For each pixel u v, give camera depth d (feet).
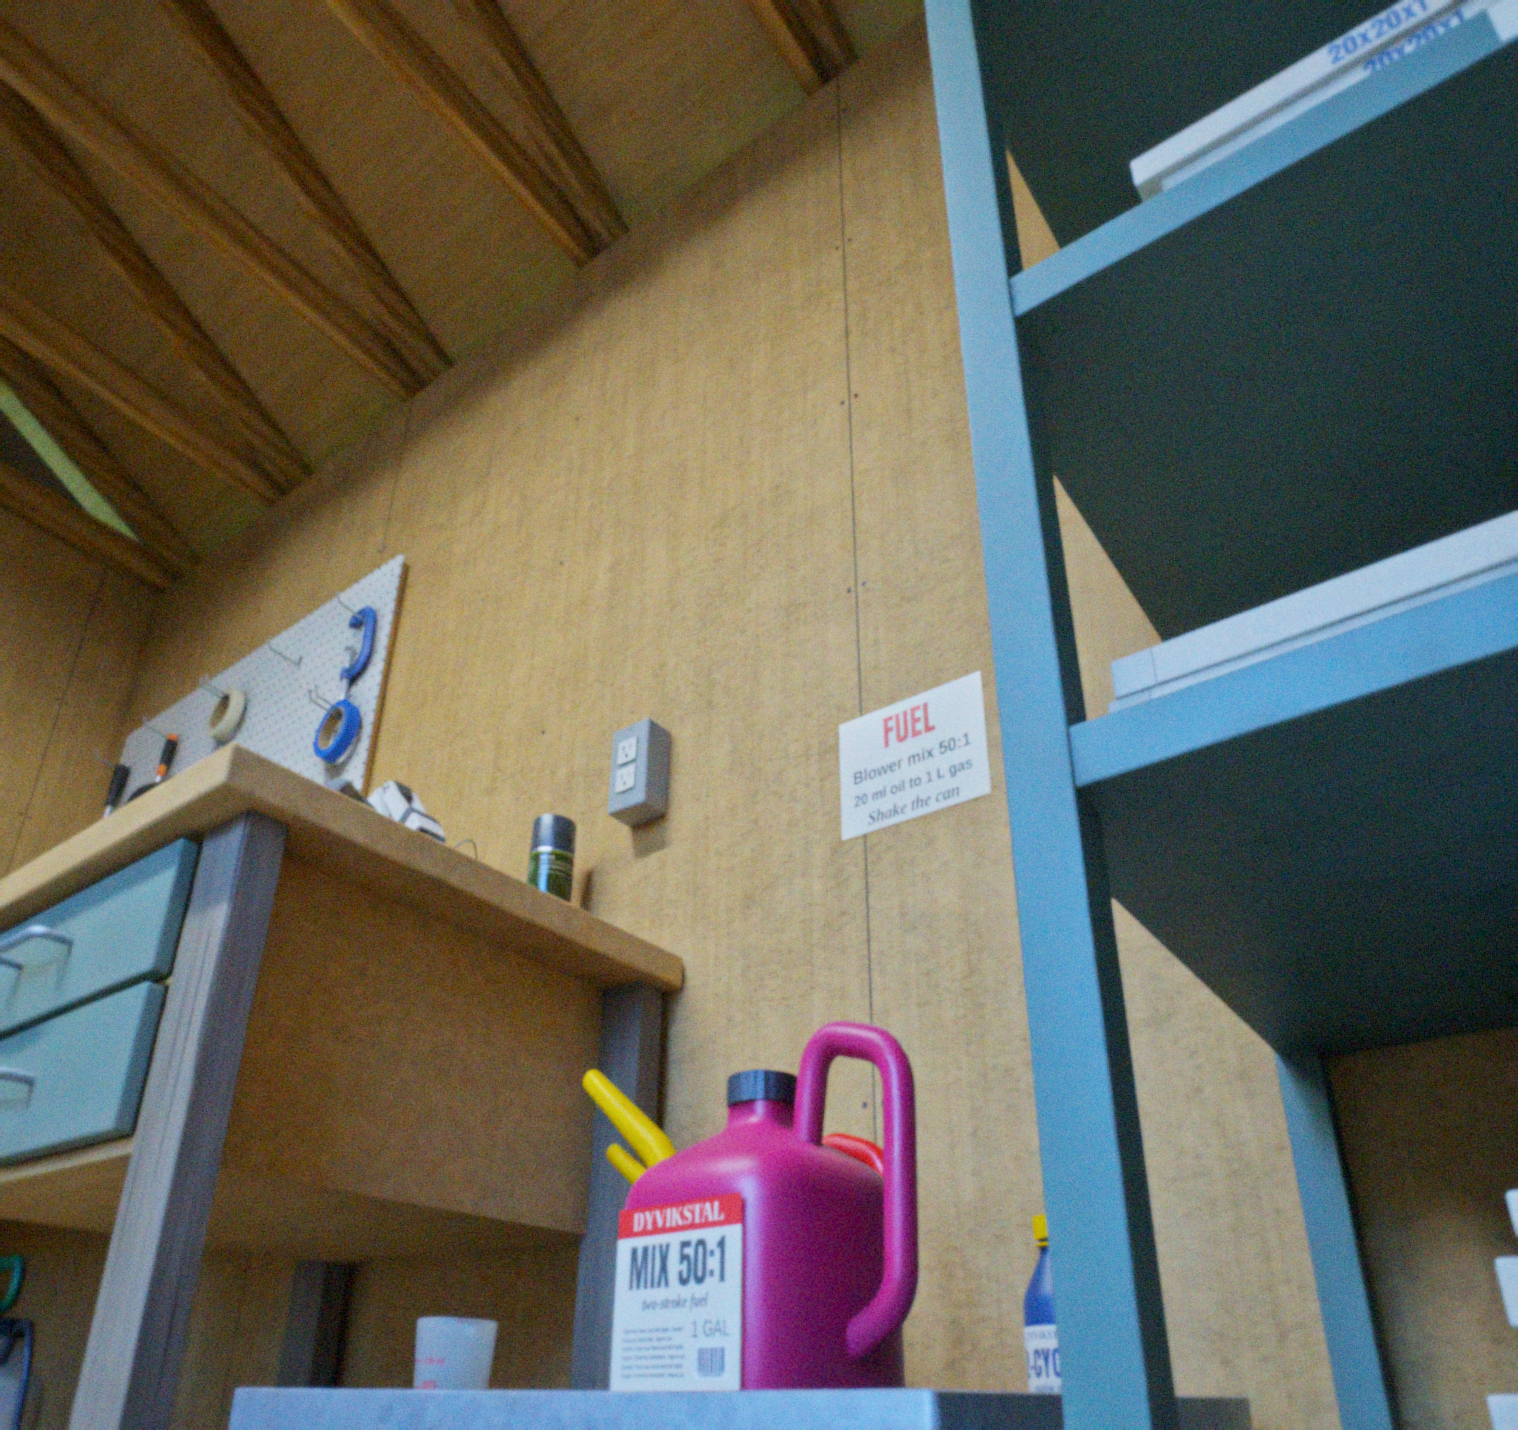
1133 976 3.479
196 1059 2.933
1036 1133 3.488
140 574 10.318
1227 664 1.731
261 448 9.353
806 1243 2.104
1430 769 1.669
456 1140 3.821
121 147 6.847
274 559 9.051
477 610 6.740
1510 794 1.736
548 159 7.297
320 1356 4.955
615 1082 4.393
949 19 2.652
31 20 7.951
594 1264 4.127
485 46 6.970
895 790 4.297
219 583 9.645
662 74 7.106
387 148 7.858
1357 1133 2.946
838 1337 2.085
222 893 3.177
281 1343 5.397
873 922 4.157
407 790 5.342
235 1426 2.490
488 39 6.941
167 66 7.903
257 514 10.236
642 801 4.947
